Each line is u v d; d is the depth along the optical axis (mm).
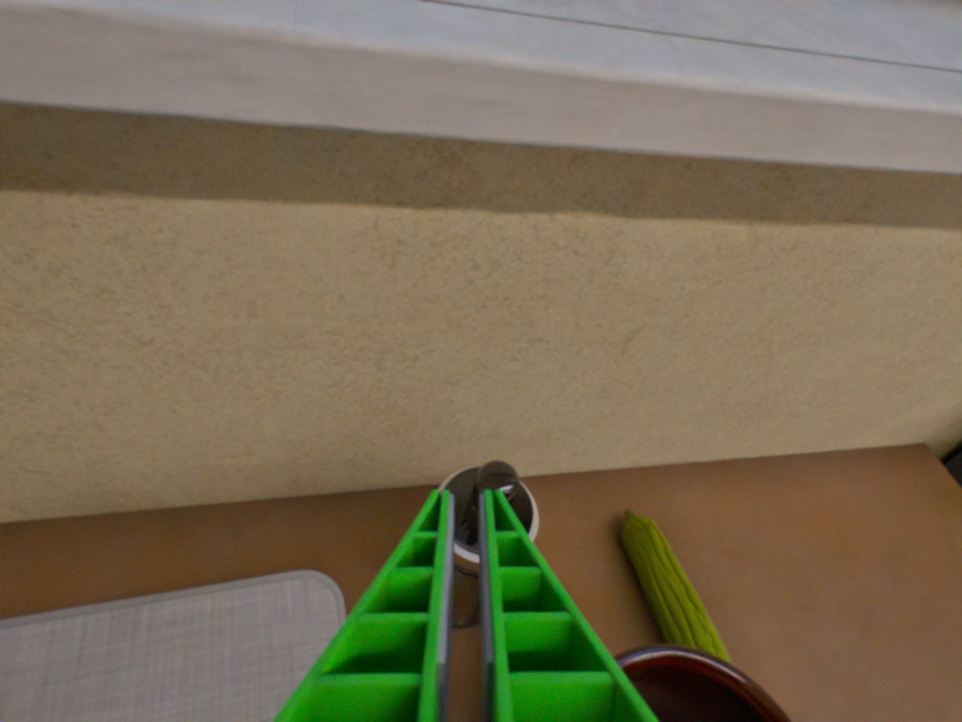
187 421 388
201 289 312
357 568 453
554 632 93
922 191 367
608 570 491
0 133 237
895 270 420
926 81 285
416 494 502
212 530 451
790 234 371
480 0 242
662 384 469
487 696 86
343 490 491
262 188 277
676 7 286
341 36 198
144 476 422
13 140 240
